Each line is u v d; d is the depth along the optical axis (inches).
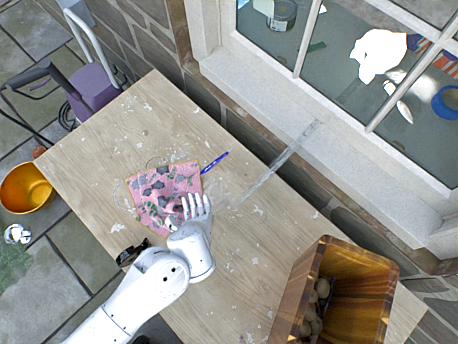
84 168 40.14
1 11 91.16
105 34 60.36
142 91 44.35
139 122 42.49
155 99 43.81
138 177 39.00
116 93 56.71
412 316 33.09
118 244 36.50
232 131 45.90
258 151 43.75
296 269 30.58
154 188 37.65
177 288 21.65
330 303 32.20
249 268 35.21
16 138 75.36
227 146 40.90
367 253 23.32
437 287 33.02
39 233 66.81
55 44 85.90
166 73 49.46
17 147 74.70
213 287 34.55
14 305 61.61
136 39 49.56
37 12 90.44
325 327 30.92
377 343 21.14
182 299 34.16
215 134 41.59
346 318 27.00
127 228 37.17
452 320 35.69
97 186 39.20
